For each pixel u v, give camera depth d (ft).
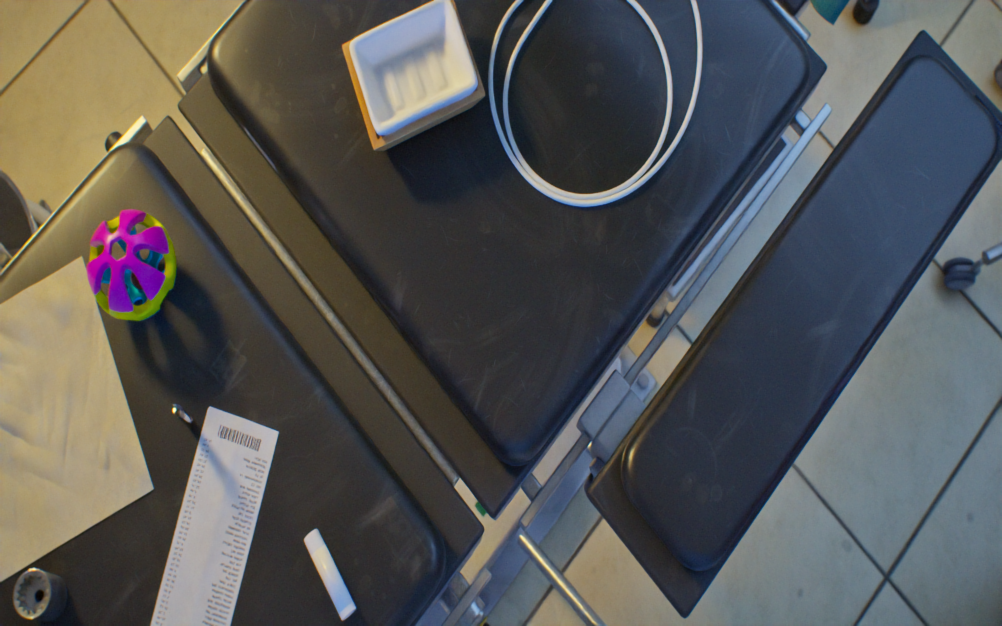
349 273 3.696
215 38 3.716
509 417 3.431
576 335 3.501
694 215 3.599
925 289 6.491
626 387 3.639
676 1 3.770
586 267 3.551
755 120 3.678
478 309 3.516
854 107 6.744
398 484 3.396
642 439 3.466
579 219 3.587
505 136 3.650
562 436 5.900
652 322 6.330
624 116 3.670
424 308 3.513
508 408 3.438
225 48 3.697
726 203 3.787
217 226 3.724
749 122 3.677
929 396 6.347
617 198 3.586
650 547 3.477
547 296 3.530
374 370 3.642
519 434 3.419
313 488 3.373
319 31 3.710
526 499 5.821
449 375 3.477
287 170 3.620
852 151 3.690
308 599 3.299
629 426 3.609
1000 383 6.373
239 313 3.489
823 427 6.294
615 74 3.706
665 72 3.713
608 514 3.498
